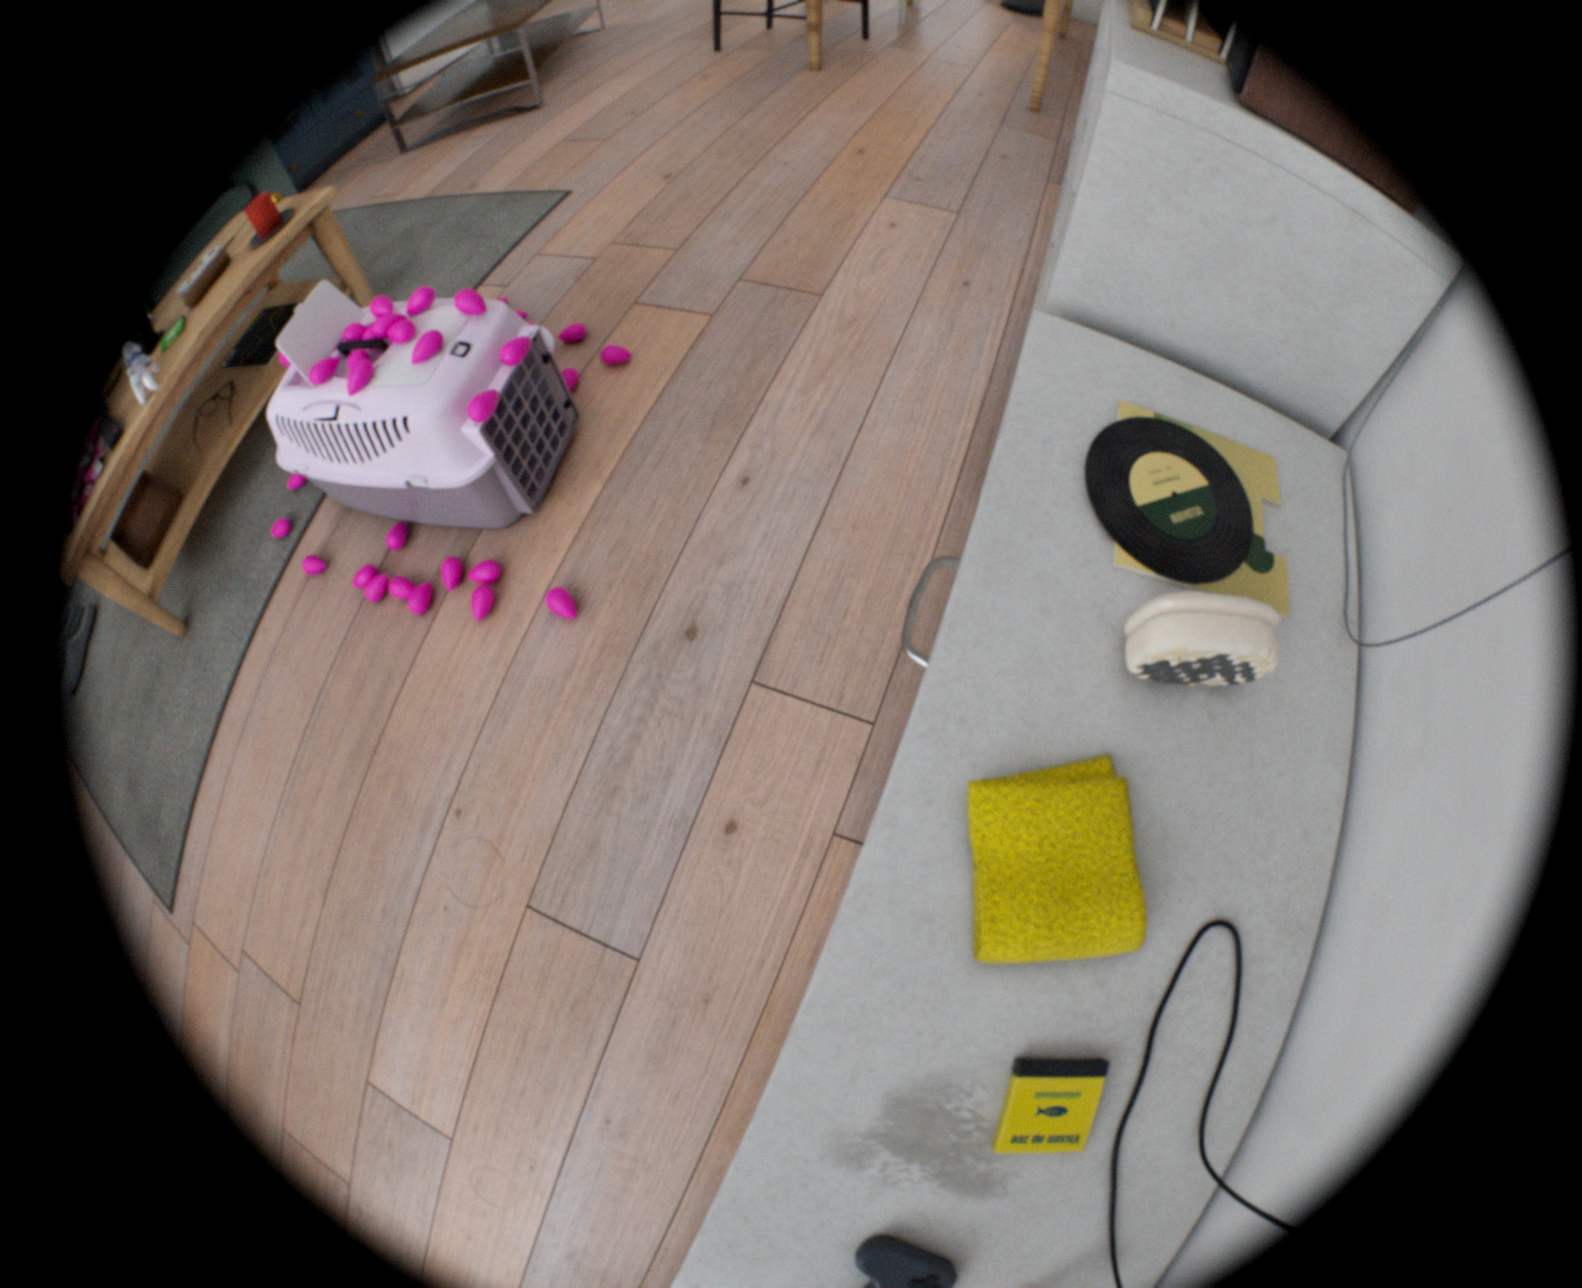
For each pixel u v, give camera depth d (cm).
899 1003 42.7
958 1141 38.7
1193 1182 35.3
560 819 92.1
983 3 220.9
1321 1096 31.6
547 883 88.8
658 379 117.9
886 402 115.1
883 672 98.9
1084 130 92.4
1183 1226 33.5
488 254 135.3
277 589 105.7
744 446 112.2
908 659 99.5
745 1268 34.5
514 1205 69.7
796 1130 39.3
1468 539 36.2
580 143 155.6
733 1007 83.2
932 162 145.2
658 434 113.5
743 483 109.7
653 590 103.6
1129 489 55.2
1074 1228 34.9
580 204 141.4
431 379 79.6
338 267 110.0
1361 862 41.9
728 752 95.2
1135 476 55.7
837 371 117.7
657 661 99.8
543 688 98.6
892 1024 42.1
